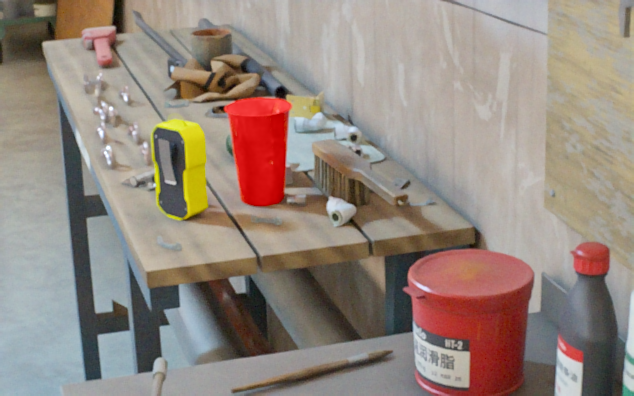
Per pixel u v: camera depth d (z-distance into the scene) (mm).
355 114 2242
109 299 3809
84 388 1399
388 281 2004
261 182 1823
